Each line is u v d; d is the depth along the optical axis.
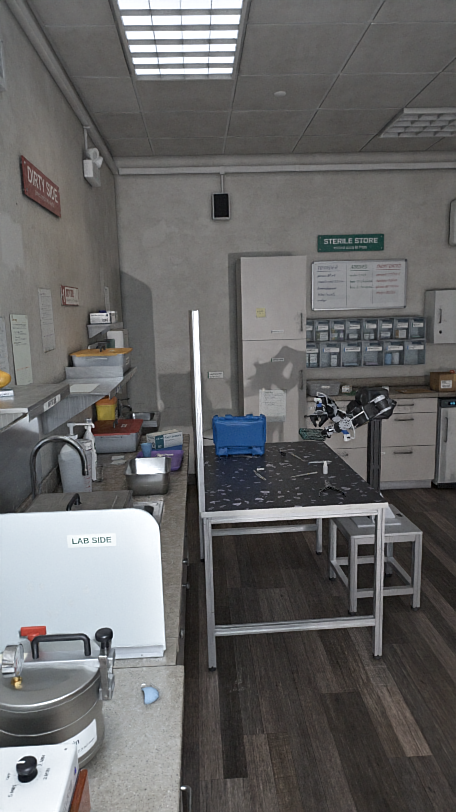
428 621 3.063
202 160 5.053
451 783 2.031
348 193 5.160
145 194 5.082
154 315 5.276
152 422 4.328
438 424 5.128
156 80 3.287
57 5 2.509
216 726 2.340
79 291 3.371
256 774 2.094
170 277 5.221
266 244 5.207
